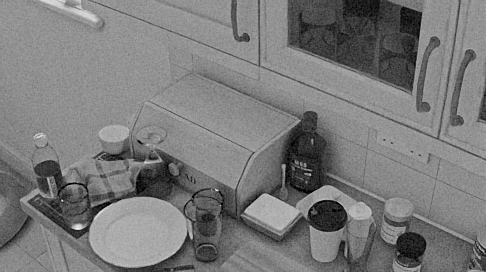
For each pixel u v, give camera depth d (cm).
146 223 172.6
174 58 207.1
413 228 170.9
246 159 168.1
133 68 224.9
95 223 169.9
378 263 161.6
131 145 189.9
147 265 158.3
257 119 179.8
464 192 160.7
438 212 169.1
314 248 160.7
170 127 180.8
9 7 261.6
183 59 204.5
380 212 175.9
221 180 170.7
